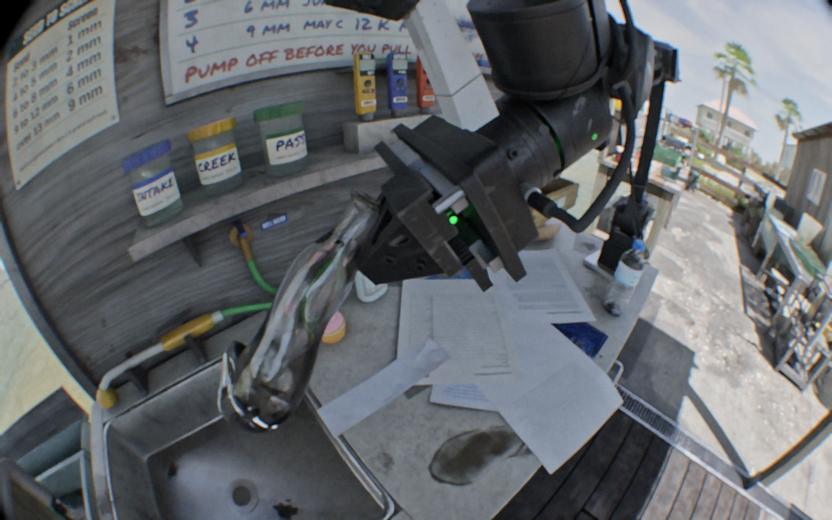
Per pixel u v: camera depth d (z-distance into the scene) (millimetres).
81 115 188
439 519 307
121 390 385
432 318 600
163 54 249
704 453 989
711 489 801
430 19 100
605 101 129
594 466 1083
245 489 416
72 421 341
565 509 944
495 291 666
